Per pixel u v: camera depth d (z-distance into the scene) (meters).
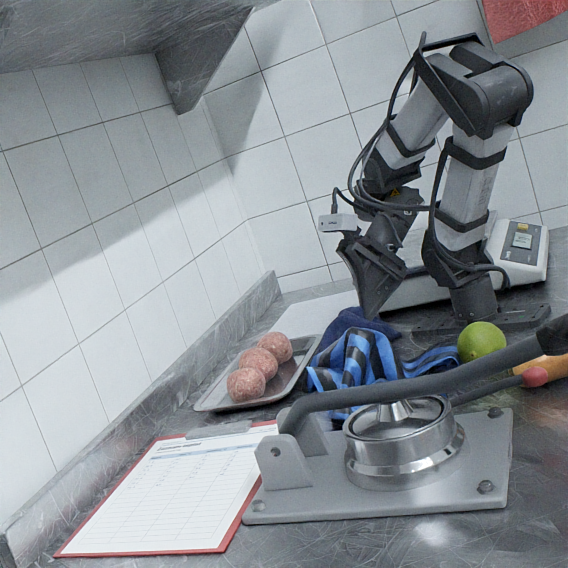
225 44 1.400
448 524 0.625
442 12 1.294
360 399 0.740
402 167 1.056
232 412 1.109
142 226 1.317
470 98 0.811
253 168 1.638
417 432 0.680
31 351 1.023
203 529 0.804
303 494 0.767
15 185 1.066
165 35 1.313
